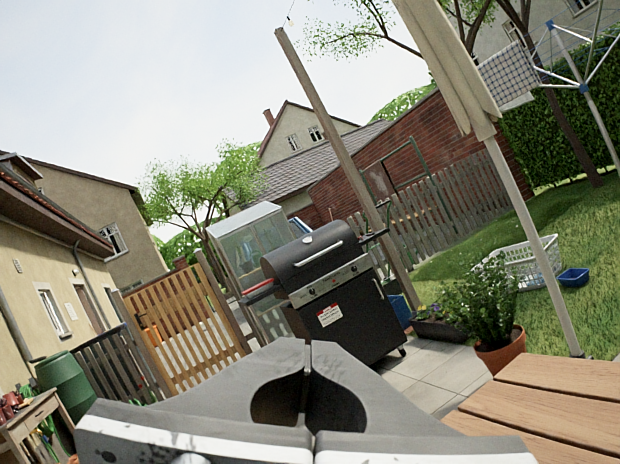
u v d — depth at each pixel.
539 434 0.473
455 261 4.628
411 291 3.316
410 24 1.176
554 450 0.424
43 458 3.060
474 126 1.203
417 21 1.165
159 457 0.067
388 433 0.092
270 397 0.113
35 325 4.561
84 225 8.886
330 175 12.200
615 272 2.336
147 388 4.467
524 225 1.209
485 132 1.184
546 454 0.426
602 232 3.164
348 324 2.787
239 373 0.113
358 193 3.303
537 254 1.209
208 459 0.066
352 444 0.073
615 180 4.466
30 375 3.739
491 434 0.522
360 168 10.480
